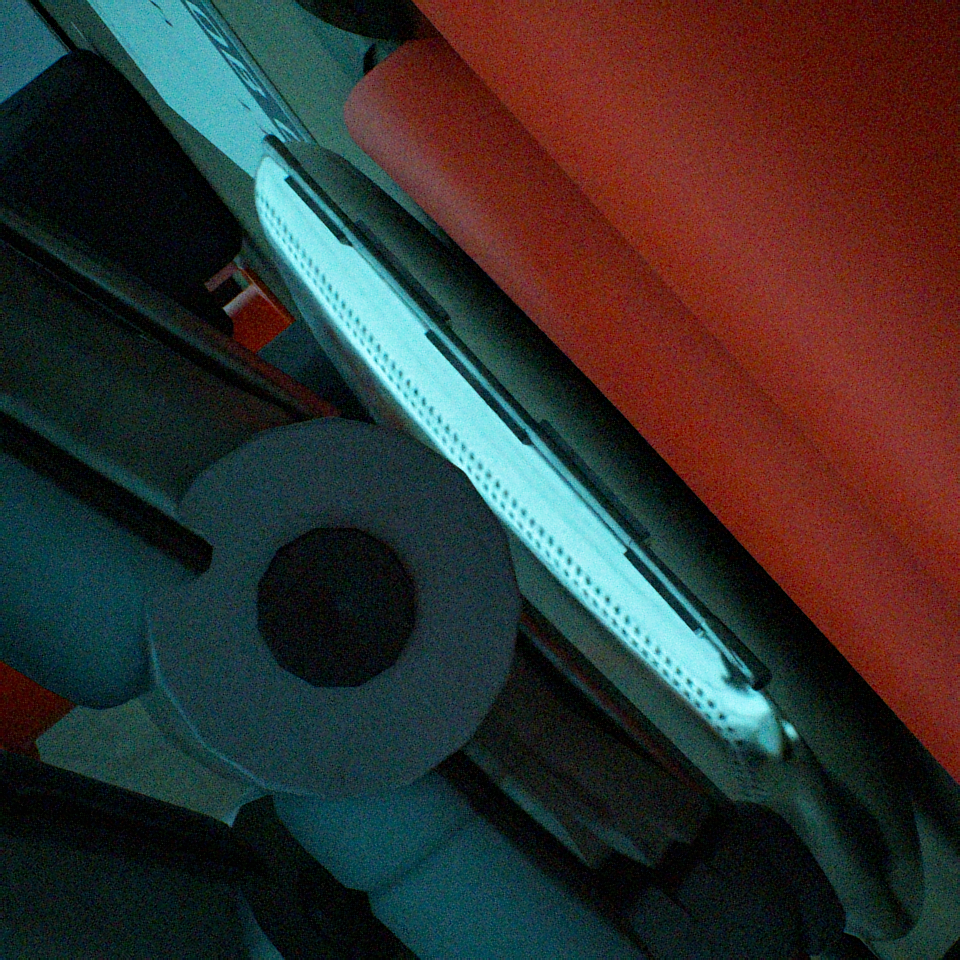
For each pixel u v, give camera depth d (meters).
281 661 0.103
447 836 0.106
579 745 0.110
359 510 0.105
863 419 0.067
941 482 0.065
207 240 0.626
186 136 0.562
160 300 0.112
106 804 0.112
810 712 0.200
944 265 0.065
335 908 0.121
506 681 0.106
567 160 0.074
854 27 0.067
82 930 0.109
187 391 0.107
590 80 0.070
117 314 0.112
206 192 0.624
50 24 0.797
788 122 0.067
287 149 0.241
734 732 0.201
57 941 0.108
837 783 0.208
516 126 0.103
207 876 0.116
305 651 0.103
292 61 0.270
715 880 0.109
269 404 0.110
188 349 0.112
